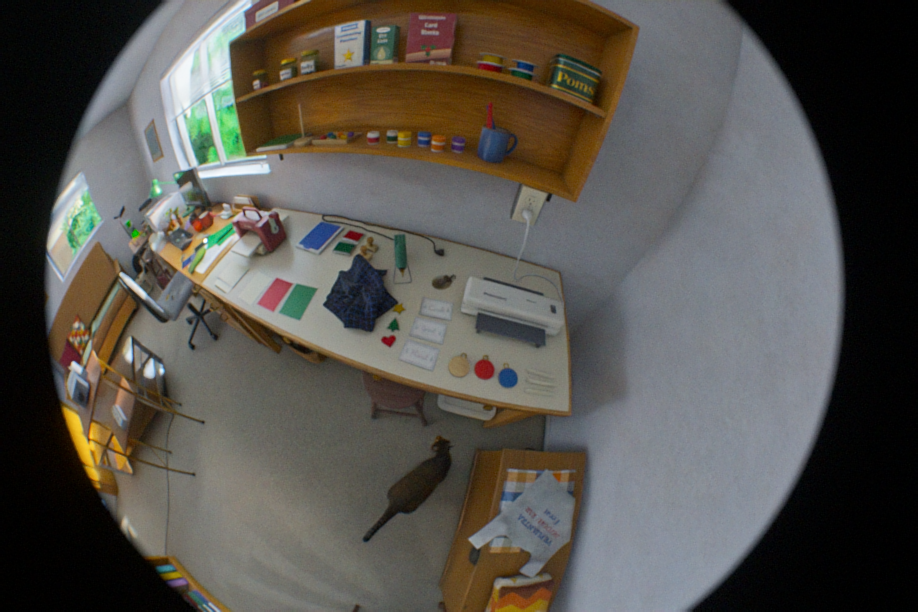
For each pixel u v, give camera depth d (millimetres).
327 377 1229
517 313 680
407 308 729
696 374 360
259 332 1042
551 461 675
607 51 260
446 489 920
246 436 853
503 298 697
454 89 503
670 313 542
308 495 757
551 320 670
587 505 538
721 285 323
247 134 535
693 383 360
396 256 737
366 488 865
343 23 332
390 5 293
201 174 924
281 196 979
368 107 580
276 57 393
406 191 848
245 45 261
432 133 627
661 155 441
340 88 526
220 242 823
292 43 360
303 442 949
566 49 321
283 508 653
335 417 1088
